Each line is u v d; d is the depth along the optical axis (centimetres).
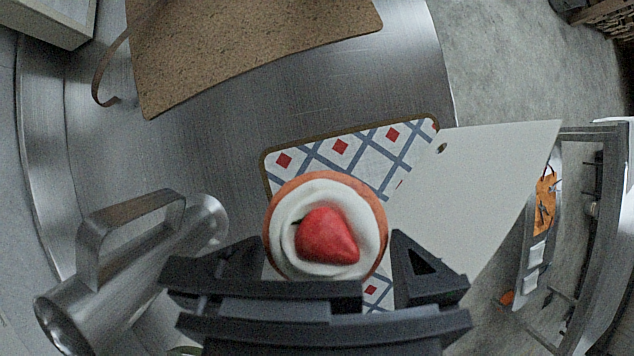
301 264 10.3
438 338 5.7
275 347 6.0
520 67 120.2
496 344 157.4
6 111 13.5
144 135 26.1
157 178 27.0
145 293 11.8
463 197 17.3
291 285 7.5
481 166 17.4
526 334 164.1
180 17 23.9
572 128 95.9
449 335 5.7
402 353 5.4
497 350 160.0
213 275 8.0
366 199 12.4
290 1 25.2
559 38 120.3
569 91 127.8
